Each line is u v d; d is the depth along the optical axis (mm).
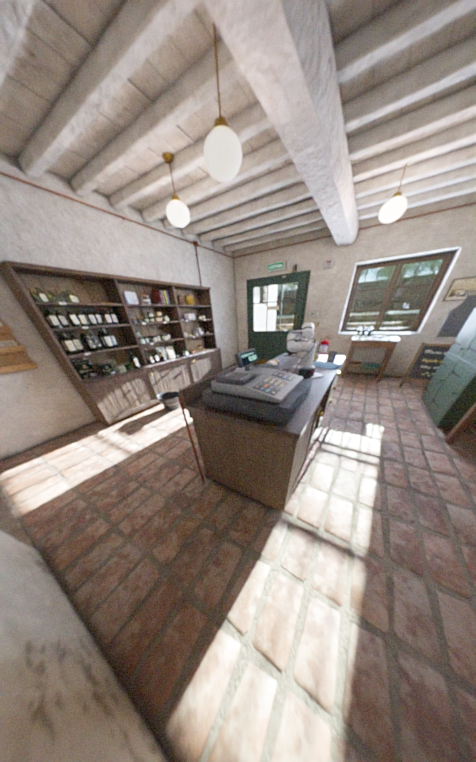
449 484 1326
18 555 847
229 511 1221
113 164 1423
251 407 810
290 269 3336
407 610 785
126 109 1134
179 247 2707
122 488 1430
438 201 2247
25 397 1818
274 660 688
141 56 850
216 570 940
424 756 529
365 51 877
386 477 1406
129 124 1221
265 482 1042
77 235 1809
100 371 2280
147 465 1646
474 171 1735
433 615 771
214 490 1374
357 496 1277
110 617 808
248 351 990
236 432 928
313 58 761
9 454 1833
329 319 3449
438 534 1042
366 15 820
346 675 653
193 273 3028
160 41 806
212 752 548
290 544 1030
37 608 647
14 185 1448
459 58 938
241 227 2586
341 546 1010
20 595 634
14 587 645
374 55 886
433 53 955
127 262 2218
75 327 1782
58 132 1168
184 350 3034
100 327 1950
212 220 2414
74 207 1742
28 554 933
